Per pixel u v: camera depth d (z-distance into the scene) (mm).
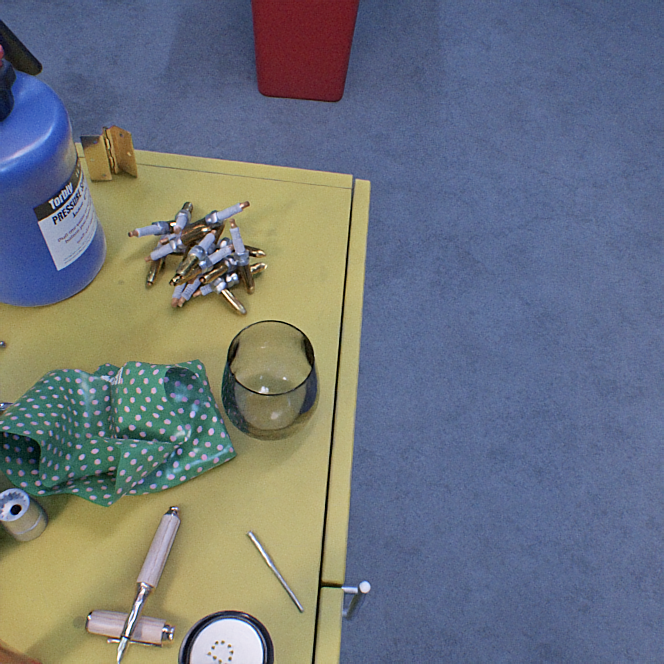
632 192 2227
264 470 615
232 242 698
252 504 598
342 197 790
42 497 585
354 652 1451
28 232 596
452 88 2408
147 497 593
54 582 551
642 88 2505
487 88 2425
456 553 1577
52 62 2290
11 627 532
